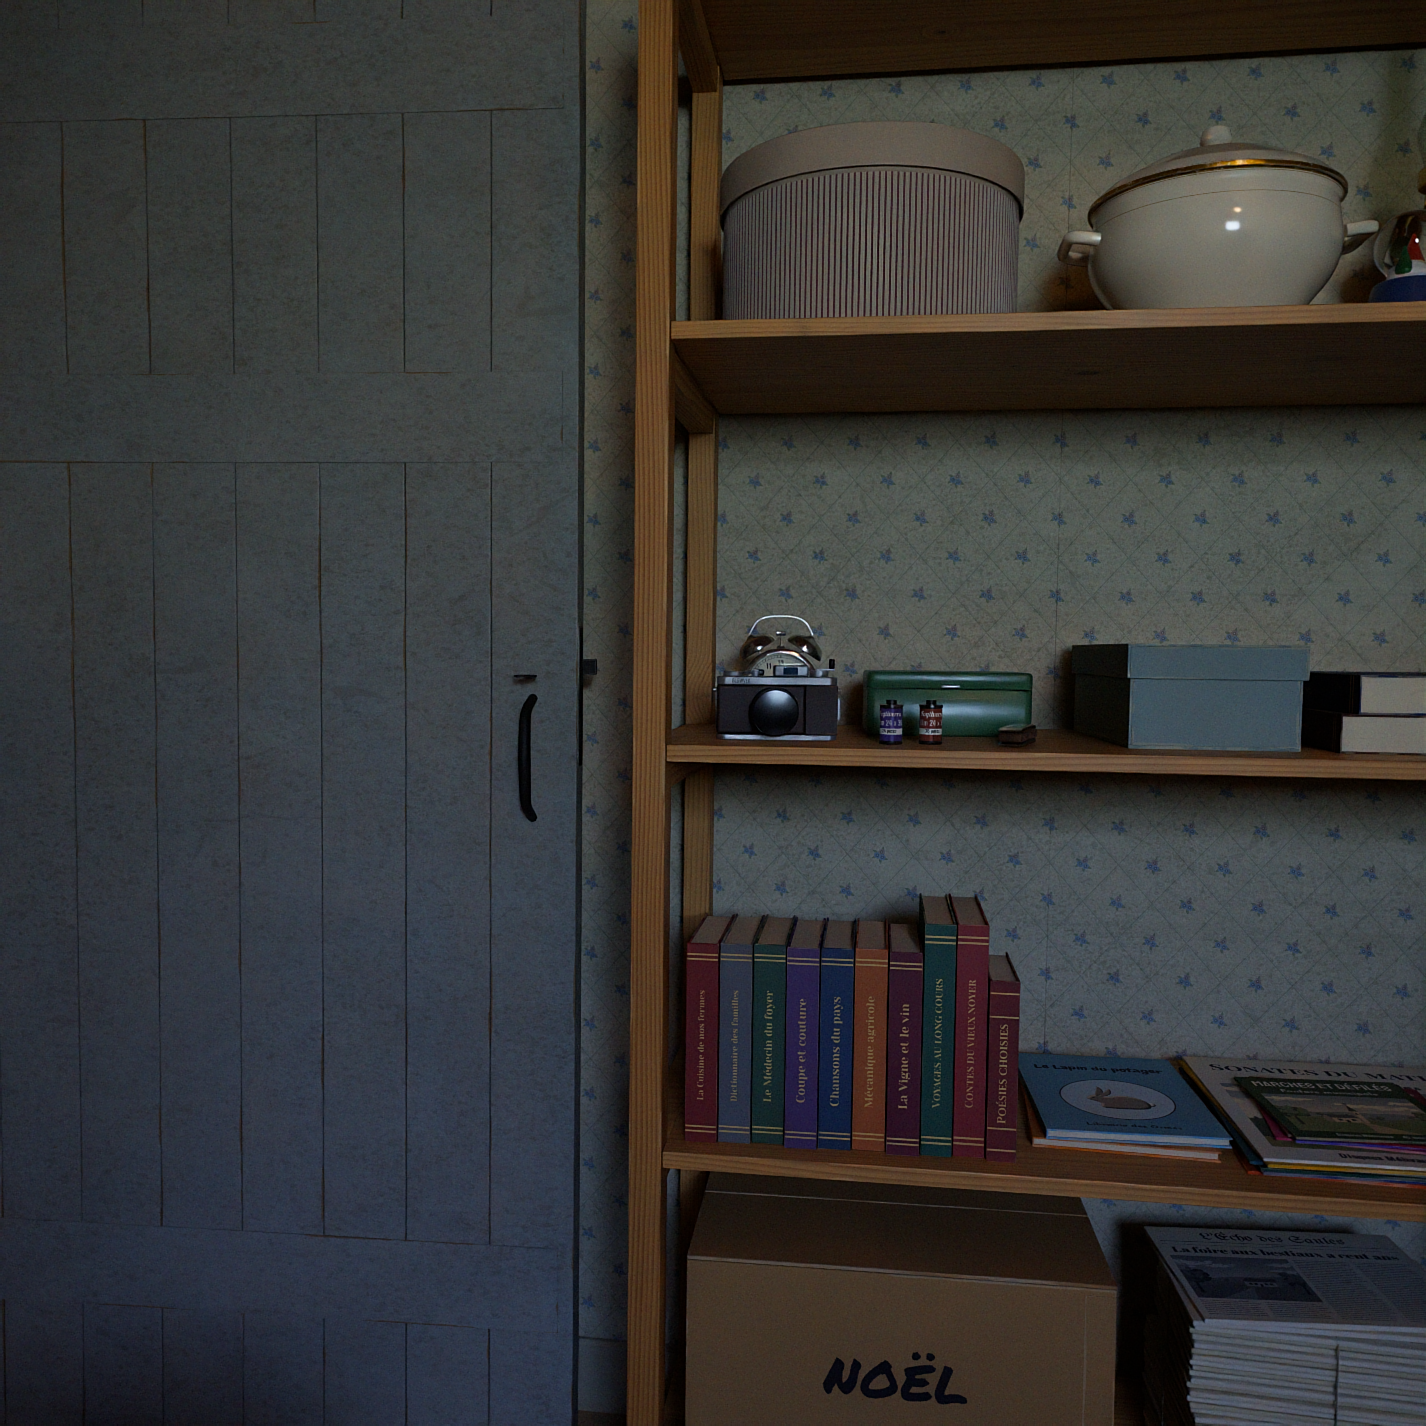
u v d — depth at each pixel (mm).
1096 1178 1244
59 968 1621
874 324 1219
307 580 1558
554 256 1504
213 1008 1604
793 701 1309
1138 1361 1658
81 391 1571
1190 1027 1624
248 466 1557
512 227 1507
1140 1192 1232
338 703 1564
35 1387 1659
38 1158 1640
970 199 1268
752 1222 1415
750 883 1691
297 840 1579
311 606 1560
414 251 1521
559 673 1533
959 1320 1306
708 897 1639
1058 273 1592
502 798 1550
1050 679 1622
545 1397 1590
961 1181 1256
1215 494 1582
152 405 1563
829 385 1455
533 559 1528
